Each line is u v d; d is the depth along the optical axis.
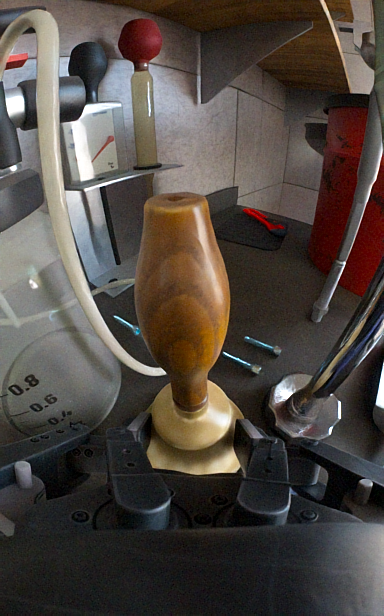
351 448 0.132
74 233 0.243
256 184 0.628
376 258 0.225
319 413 0.136
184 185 0.391
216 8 0.126
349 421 0.149
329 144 0.222
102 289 0.278
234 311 0.249
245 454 0.099
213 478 0.059
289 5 0.095
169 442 0.102
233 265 0.321
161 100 0.254
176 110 0.285
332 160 0.224
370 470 0.051
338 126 0.188
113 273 0.305
